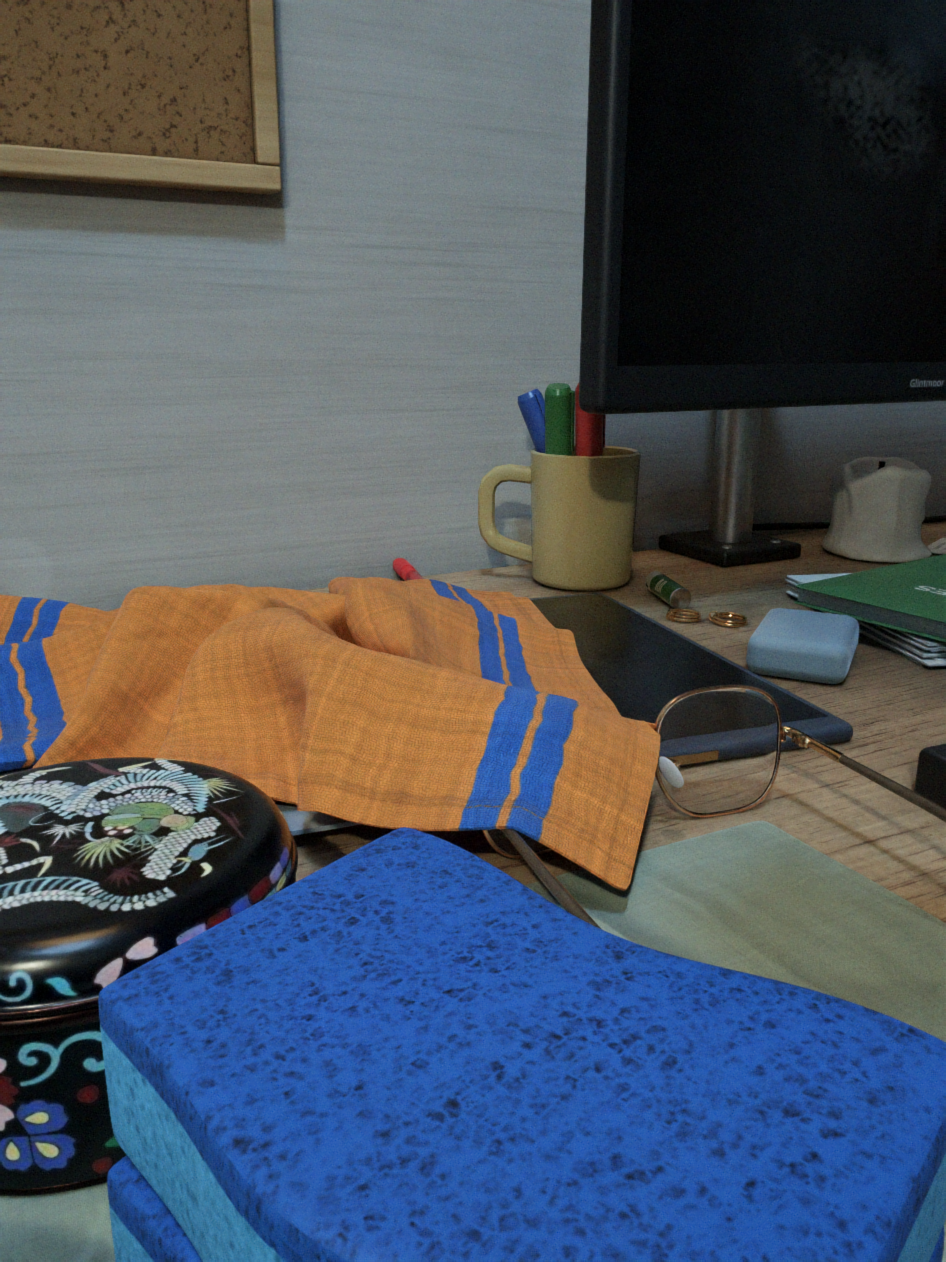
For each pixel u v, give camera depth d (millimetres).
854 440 940
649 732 350
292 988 139
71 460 626
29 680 452
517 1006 135
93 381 621
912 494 765
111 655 389
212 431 662
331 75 643
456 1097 119
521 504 787
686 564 775
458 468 754
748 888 317
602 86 486
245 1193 109
